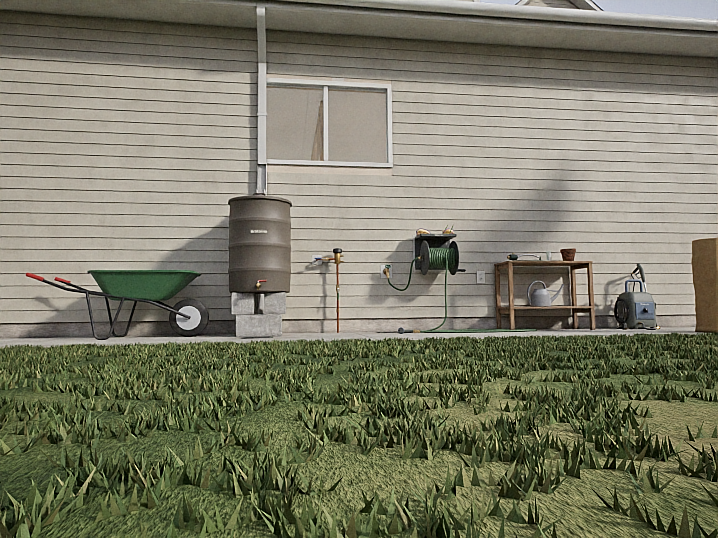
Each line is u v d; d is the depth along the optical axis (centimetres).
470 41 559.2
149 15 505.2
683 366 175.6
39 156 490.0
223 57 522.2
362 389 132.9
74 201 490.8
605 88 581.1
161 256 498.2
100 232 492.0
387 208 534.5
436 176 544.2
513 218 552.9
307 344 324.3
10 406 113.1
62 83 497.9
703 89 599.2
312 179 525.3
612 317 562.0
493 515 52.1
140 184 500.9
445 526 45.9
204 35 521.2
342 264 523.0
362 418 92.3
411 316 528.3
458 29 535.2
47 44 499.1
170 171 506.1
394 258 530.9
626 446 71.5
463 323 537.6
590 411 100.1
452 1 506.0
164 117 509.3
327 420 90.4
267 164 520.5
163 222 501.0
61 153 492.6
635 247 570.8
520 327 546.1
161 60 513.4
